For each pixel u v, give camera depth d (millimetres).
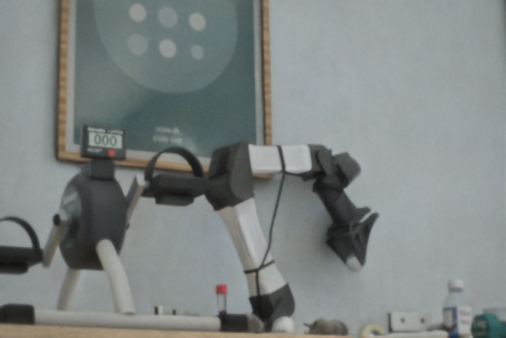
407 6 3059
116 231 2104
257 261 2552
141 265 2589
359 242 2736
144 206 2620
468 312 2582
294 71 2864
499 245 3038
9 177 2495
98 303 2527
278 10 2879
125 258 2576
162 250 2618
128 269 2574
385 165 2927
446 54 3084
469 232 3002
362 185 2885
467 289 2965
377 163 2918
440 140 3019
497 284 3010
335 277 2800
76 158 2550
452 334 2257
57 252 2509
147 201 2626
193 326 2019
